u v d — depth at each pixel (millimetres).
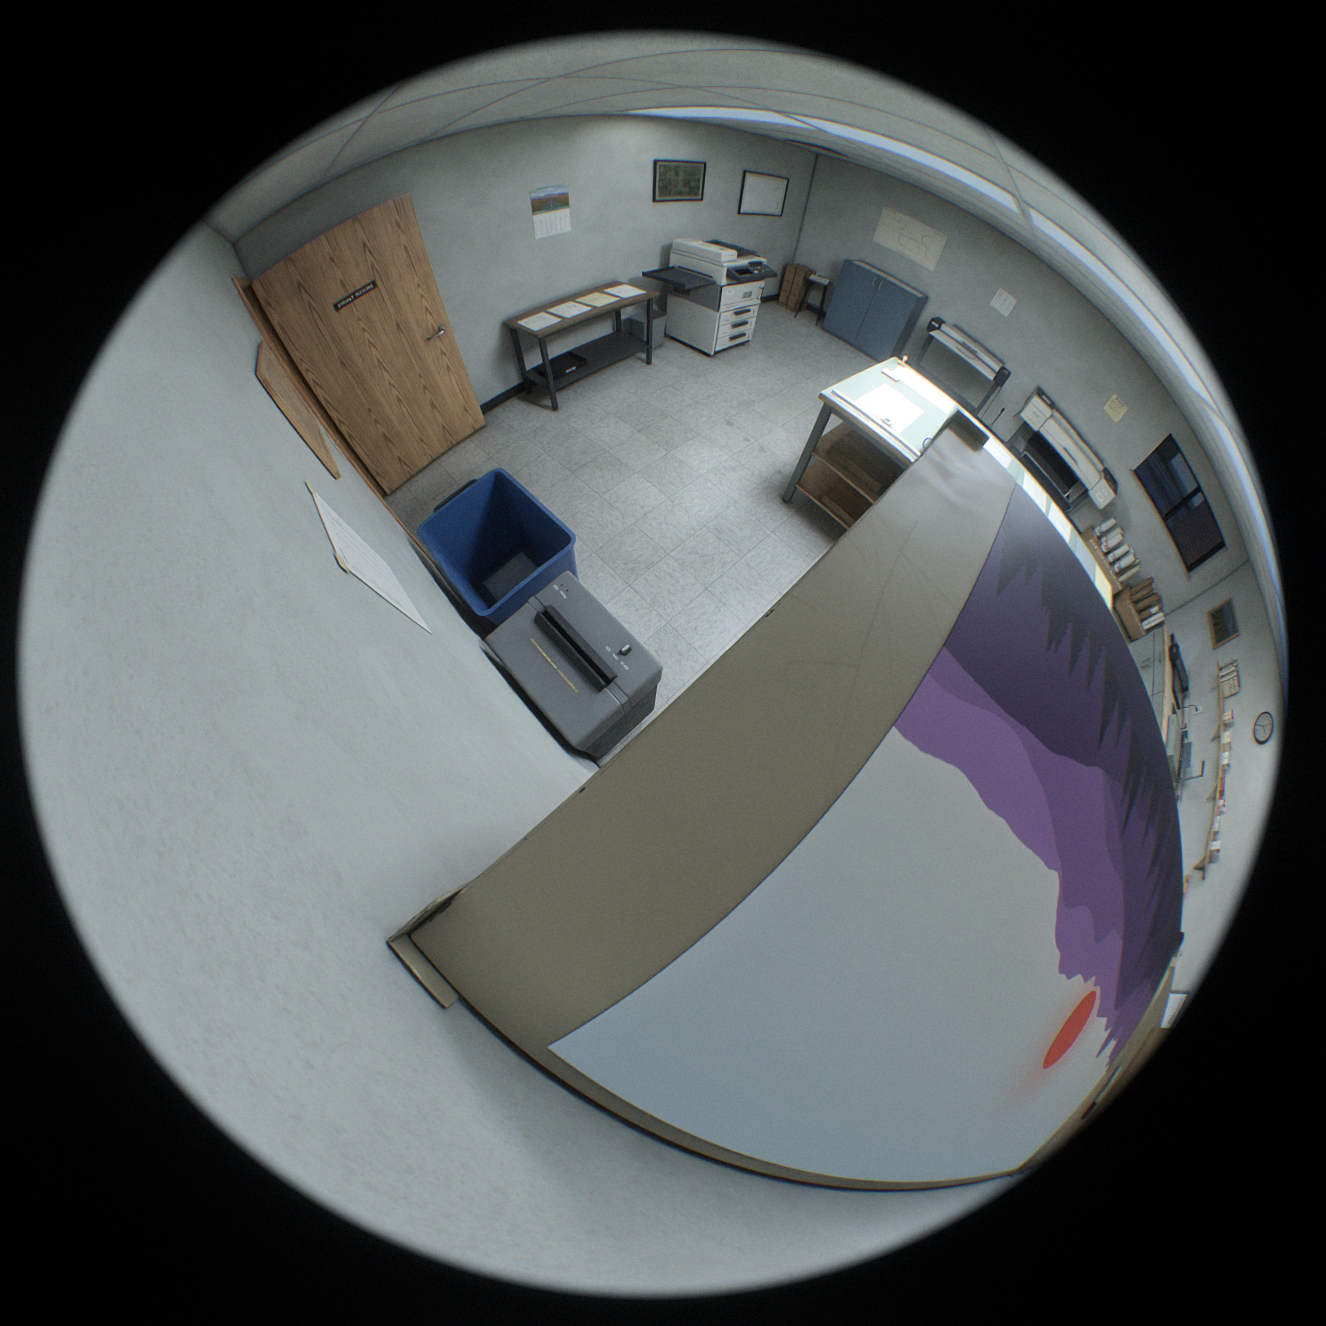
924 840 124
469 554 1850
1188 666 1130
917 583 158
